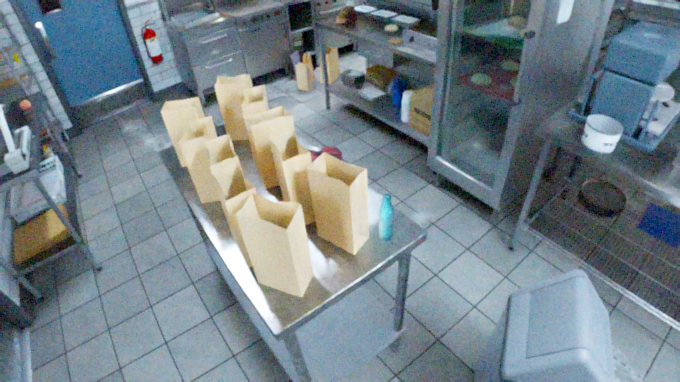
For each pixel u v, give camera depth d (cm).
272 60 421.0
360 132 339.3
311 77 409.1
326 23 314.0
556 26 159.1
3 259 187.1
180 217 270.1
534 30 153.2
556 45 168.4
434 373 169.4
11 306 186.9
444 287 207.6
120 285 223.5
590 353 88.8
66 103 367.2
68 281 226.9
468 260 220.5
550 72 178.4
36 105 246.6
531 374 99.9
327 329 170.4
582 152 151.6
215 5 404.0
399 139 326.1
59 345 189.0
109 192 301.1
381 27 294.3
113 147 360.0
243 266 117.5
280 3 392.7
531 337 106.8
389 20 305.1
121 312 207.1
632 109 141.7
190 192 148.6
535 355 100.7
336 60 423.1
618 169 139.9
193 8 403.4
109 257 242.7
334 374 152.9
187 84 418.6
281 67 433.1
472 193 242.2
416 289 208.6
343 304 180.4
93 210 284.0
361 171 106.0
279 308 104.7
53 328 198.0
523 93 173.5
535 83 172.6
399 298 147.8
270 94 415.9
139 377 174.8
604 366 94.2
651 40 131.3
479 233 236.1
